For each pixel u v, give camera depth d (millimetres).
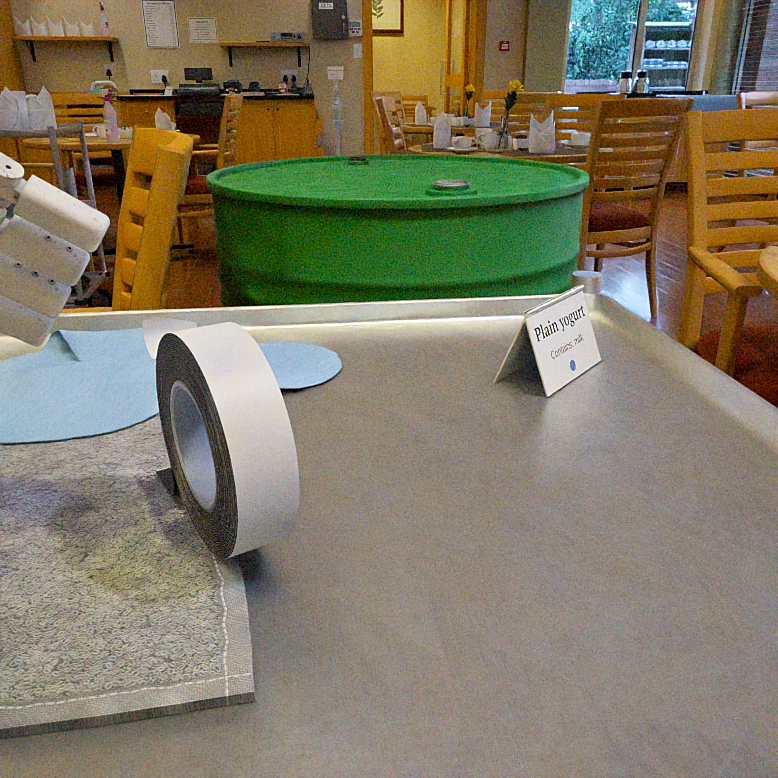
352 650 246
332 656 244
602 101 2856
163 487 338
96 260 4536
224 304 1114
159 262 816
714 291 1750
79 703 221
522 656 243
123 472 351
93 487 338
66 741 213
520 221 942
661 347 497
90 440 383
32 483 342
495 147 3591
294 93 6759
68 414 407
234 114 4250
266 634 254
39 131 2758
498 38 7022
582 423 409
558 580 280
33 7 6453
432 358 507
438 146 3544
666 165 3171
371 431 401
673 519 319
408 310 578
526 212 943
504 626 257
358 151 7256
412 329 567
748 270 4224
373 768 204
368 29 6836
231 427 242
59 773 203
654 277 3363
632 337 537
